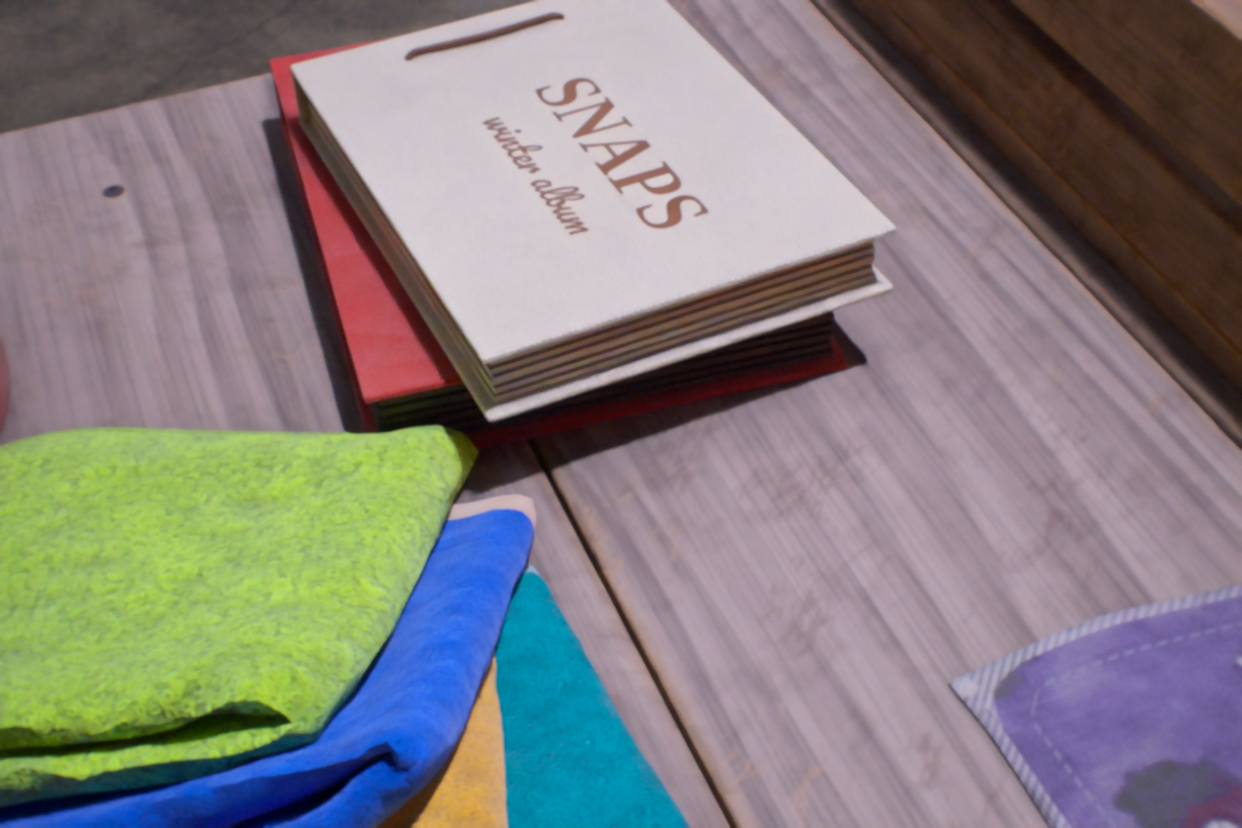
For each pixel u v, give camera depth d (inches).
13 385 20.13
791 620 17.08
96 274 21.58
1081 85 20.60
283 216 22.29
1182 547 17.54
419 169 19.76
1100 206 20.73
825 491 18.33
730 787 15.70
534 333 17.59
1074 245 21.15
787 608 17.19
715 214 18.90
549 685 15.96
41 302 21.23
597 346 18.06
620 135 20.08
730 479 18.52
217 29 83.70
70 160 23.42
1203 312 19.35
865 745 15.97
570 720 15.56
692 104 20.48
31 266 21.76
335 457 17.78
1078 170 20.97
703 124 20.17
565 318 17.74
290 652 14.26
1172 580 17.23
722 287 18.08
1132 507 17.97
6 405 19.61
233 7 85.15
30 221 22.45
